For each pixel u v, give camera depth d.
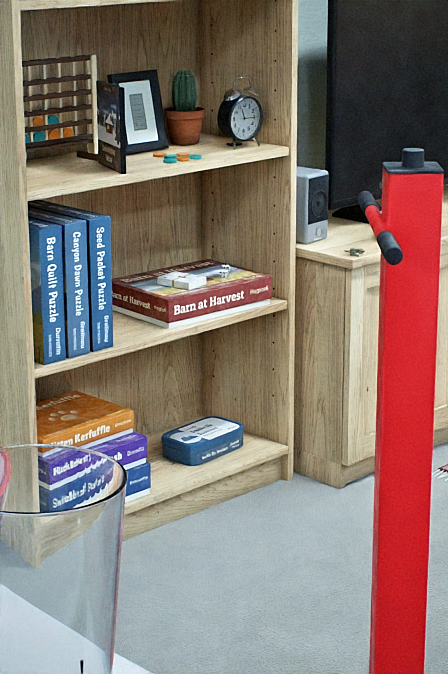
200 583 2.950
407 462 1.852
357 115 3.469
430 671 2.615
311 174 3.343
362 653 2.677
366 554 3.078
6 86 2.706
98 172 2.953
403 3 3.506
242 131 3.231
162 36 3.299
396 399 1.829
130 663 0.817
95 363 3.351
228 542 3.136
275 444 3.447
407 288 1.790
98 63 3.186
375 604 1.914
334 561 3.046
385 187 1.779
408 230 1.769
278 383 3.418
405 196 1.758
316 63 3.725
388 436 1.843
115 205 3.300
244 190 3.373
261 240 3.365
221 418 3.471
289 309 3.344
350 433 3.369
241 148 3.227
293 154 3.250
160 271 3.337
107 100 2.952
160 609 2.843
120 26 3.209
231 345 3.509
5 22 2.670
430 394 1.828
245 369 3.490
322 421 3.414
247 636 2.739
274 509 3.304
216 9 3.323
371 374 3.394
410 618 1.913
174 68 3.344
